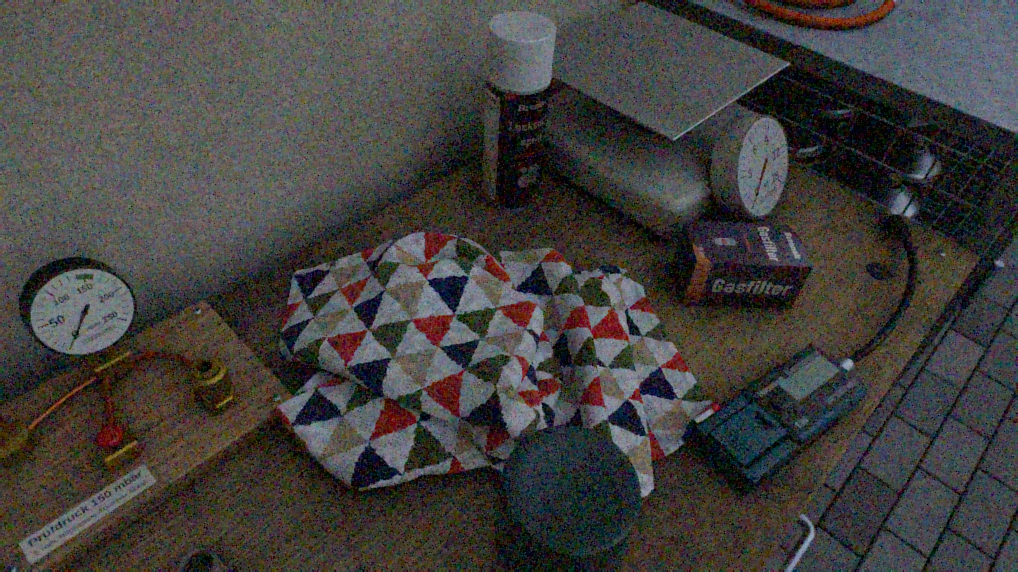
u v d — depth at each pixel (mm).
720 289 644
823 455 552
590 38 777
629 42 775
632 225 742
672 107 680
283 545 475
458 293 577
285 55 582
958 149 1272
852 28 825
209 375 498
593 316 608
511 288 608
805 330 648
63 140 487
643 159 734
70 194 512
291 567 465
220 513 489
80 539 452
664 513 509
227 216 629
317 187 692
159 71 511
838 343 639
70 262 470
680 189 701
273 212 667
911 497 1471
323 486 508
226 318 616
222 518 486
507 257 646
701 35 799
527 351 523
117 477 484
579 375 556
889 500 1463
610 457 314
